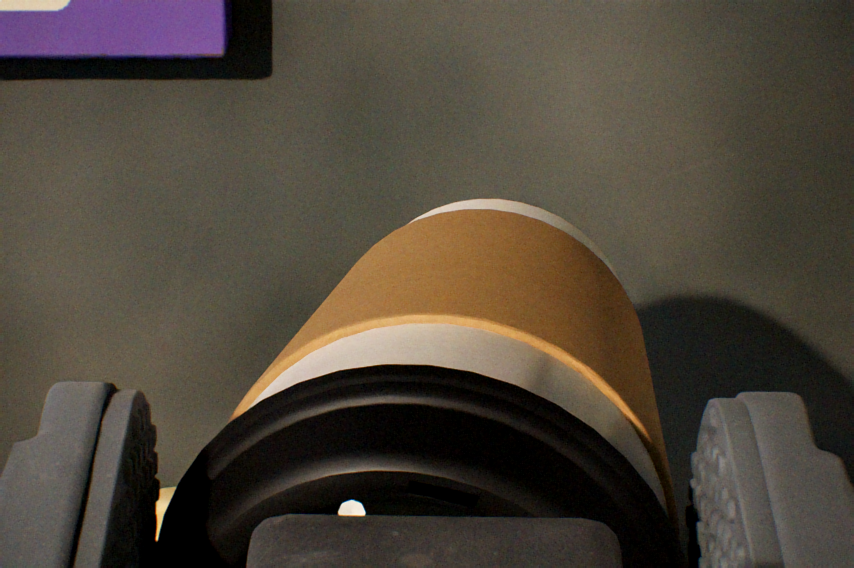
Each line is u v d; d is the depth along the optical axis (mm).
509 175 423
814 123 422
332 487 239
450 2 415
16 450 237
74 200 422
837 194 425
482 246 301
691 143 422
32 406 432
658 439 278
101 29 398
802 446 239
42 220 423
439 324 269
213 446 255
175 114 419
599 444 248
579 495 242
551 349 268
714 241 427
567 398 257
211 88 418
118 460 236
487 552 178
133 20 397
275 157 421
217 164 421
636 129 421
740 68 419
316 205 424
